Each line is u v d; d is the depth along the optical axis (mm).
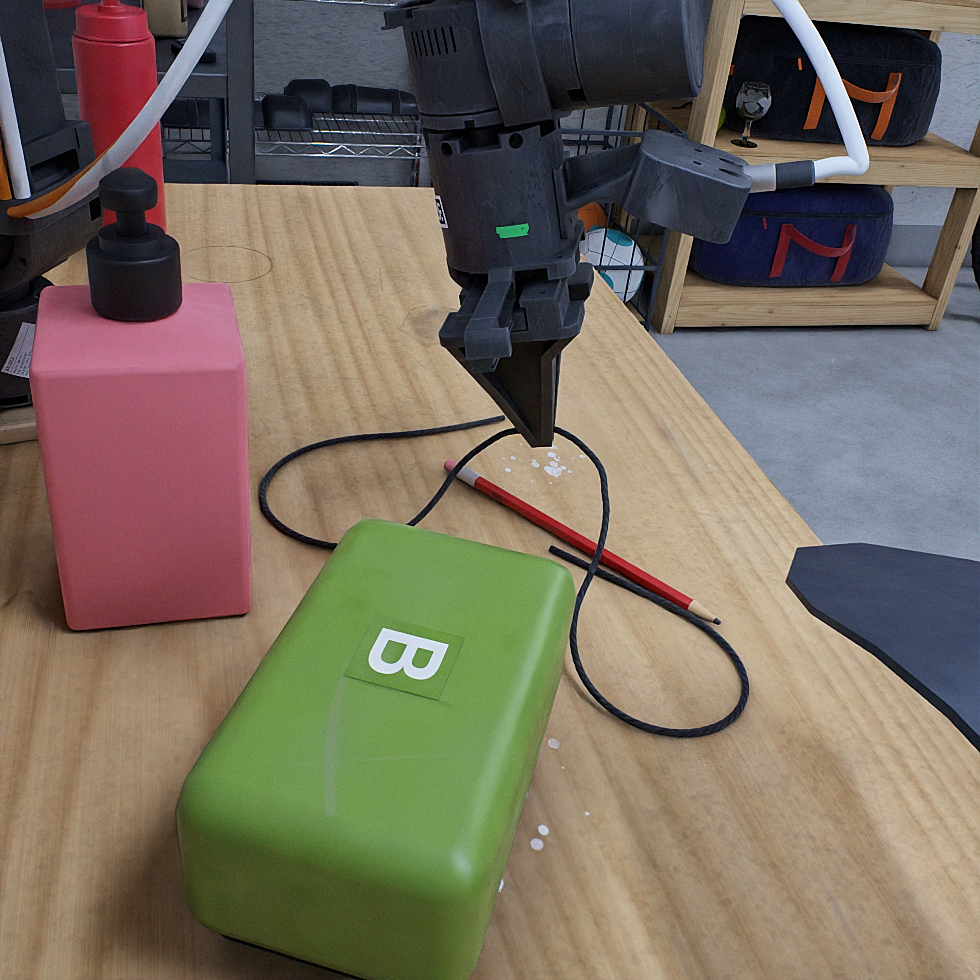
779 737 437
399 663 328
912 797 416
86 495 407
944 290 3095
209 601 453
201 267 774
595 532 546
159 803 377
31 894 341
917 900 376
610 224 3234
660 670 464
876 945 358
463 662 331
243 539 440
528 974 337
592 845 382
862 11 2547
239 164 1318
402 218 903
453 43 395
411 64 417
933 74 2801
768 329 3045
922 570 374
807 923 363
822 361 2902
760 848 388
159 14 1360
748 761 424
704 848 386
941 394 2809
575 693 446
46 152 495
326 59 2783
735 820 398
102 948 329
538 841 381
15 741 393
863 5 2539
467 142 423
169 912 342
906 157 2809
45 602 458
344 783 287
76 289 425
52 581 470
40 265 511
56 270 745
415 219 904
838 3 2521
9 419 556
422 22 397
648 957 346
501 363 484
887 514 2280
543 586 368
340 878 275
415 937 280
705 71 2592
